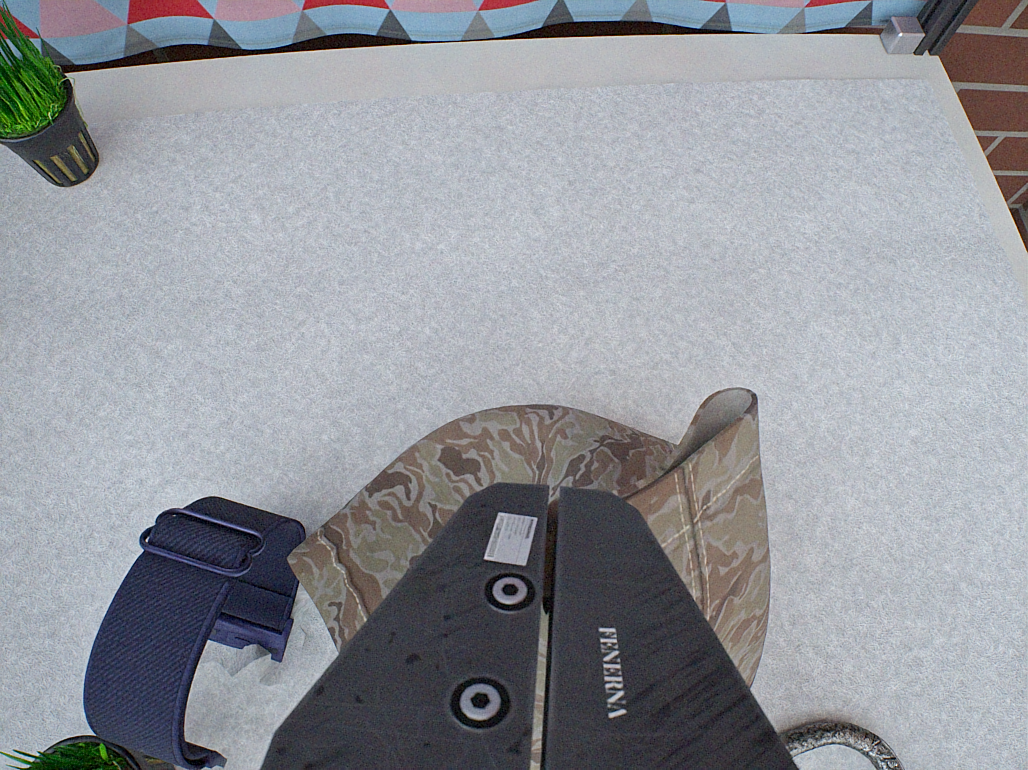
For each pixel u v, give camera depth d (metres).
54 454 0.319
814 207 0.396
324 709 0.094
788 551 0.326
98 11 0.380
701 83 0.425
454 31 0.423
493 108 0.408
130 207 0.370
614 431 0.293
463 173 0.389
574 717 0.094
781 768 0.089
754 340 0.361
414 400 0.339
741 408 0.219
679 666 0.103
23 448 0.319
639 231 0.383
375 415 0.336
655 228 0.384
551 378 0.347
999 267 0.388
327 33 0.425
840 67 0.444
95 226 0.364
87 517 0.311
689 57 0.437
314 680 0.294
